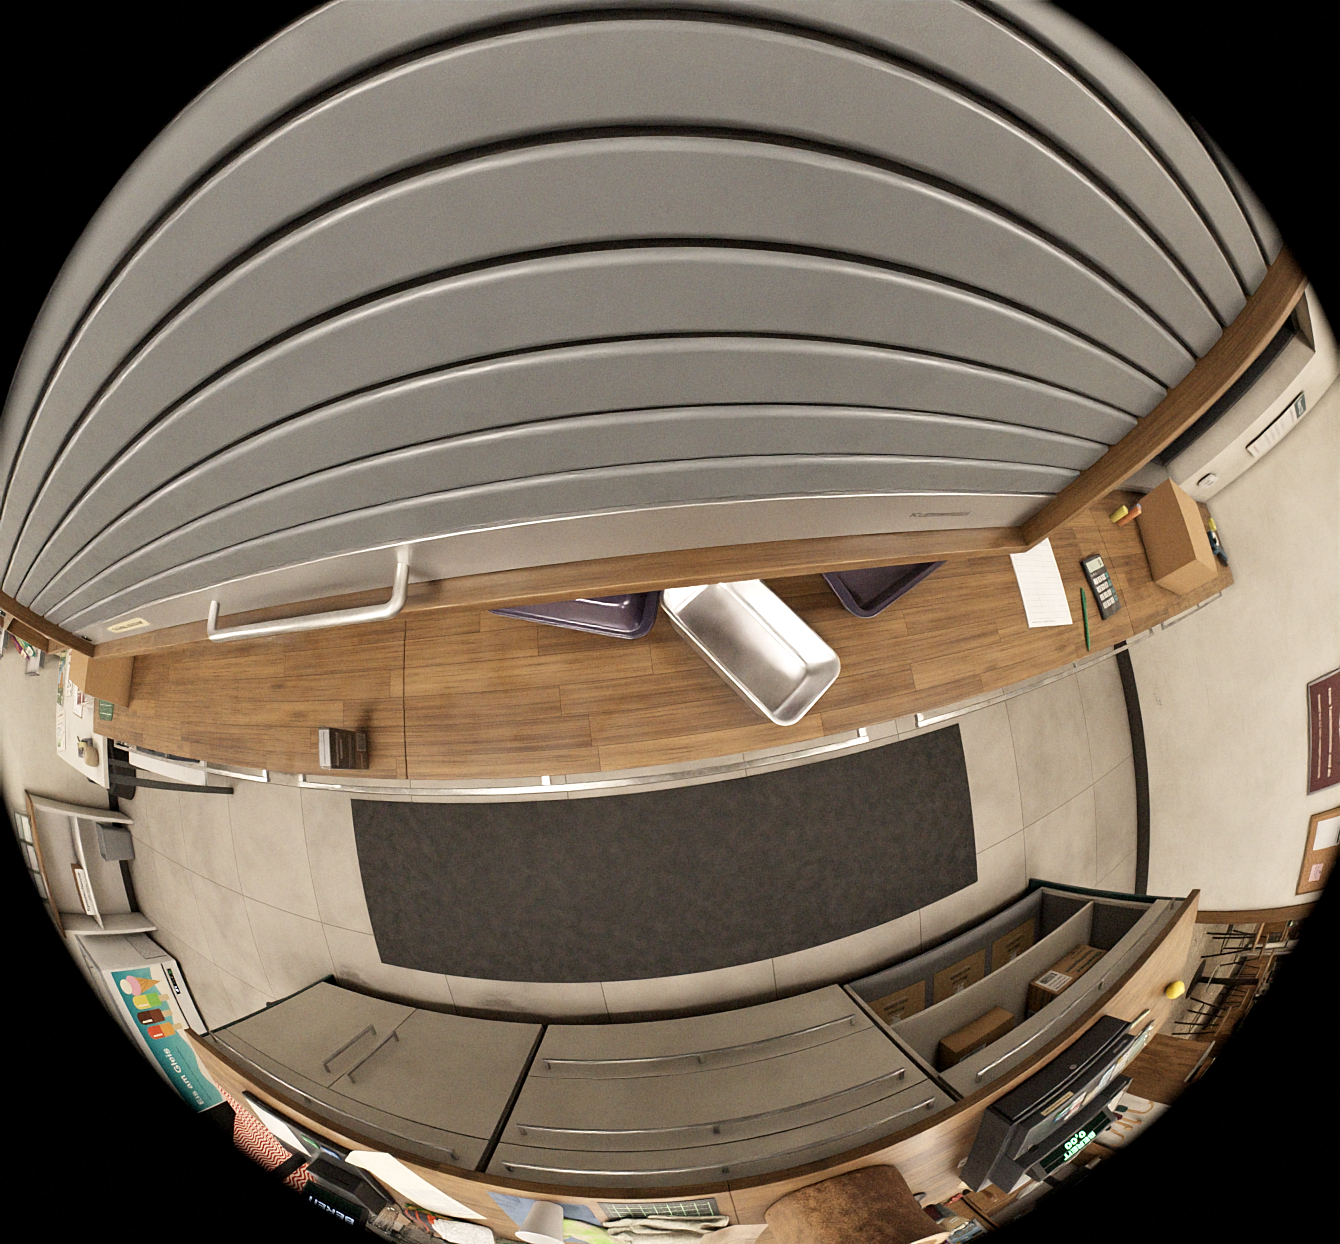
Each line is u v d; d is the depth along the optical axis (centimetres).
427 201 7.8
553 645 56.6
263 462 15.2
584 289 12.7
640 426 20.5
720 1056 75.0
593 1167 30.3
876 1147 26.2
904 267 12.6
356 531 23.6
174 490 13.1
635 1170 29.0
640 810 131.8
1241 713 69.8
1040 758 141.9
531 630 57.1
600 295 13.1
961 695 57.1
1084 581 66.5
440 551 28.3
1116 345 13.4
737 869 126.3
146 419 8.1
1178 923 35.1
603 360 16.1
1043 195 7.1
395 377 14.2
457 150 6.5
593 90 5.7
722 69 5.3
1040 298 12.2
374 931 104.5
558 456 21.6
